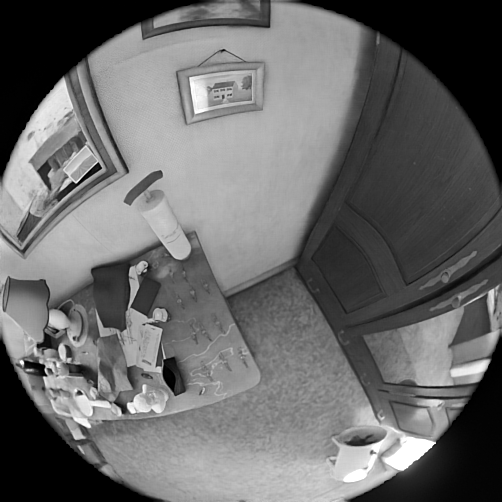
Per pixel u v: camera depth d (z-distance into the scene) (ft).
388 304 1.763
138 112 0.674
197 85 0.688
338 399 3.062
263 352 3.744
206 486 1.589
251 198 1.925
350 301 2.581
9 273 0.501
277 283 4.516
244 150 1.346
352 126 1.465
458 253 0.706
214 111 0.905
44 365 0.844
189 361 1.249
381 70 0.502
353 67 0.720
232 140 1.212
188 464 2.069
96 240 1.257
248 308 4.230
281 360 3.646
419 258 1.177
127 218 1.310
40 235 0.689
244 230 2.398
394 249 1.489
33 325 0.537
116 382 1.064
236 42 0.474
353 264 2.232
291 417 2.941
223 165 1.392
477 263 0.503
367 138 1.171
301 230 3.252
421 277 1.189
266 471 2.052
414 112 0.562
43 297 0.729
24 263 0.685
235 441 2.620
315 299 3.950
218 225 2.055
